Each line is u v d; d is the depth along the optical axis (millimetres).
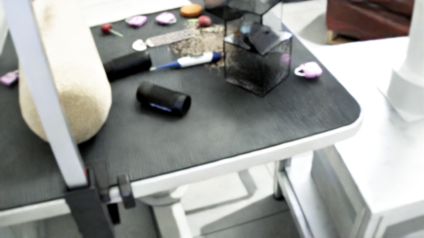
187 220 1210
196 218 1214
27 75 350
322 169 1027
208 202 1260
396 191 623
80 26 633
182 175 530
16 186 513
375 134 732
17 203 489
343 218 923
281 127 583
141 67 707
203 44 776
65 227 1196
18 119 627
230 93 651
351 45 984
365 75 881
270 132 576
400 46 975
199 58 714
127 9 915
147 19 876
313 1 2370
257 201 1253
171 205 1185
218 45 769
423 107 744
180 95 602
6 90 695
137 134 586
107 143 574
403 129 737
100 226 482
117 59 691
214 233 1168
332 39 1956
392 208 599
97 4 951
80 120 523
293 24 2145
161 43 787
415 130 732
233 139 569
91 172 462
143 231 1182
